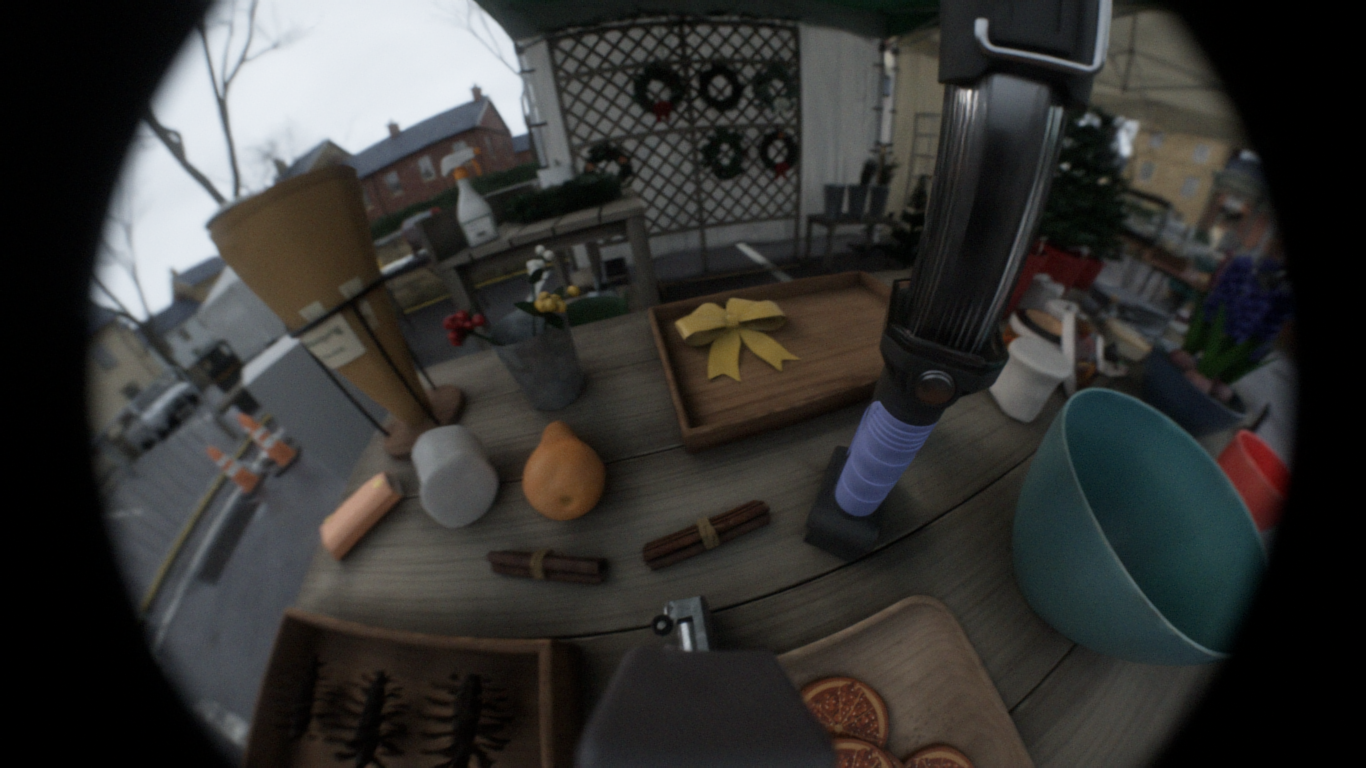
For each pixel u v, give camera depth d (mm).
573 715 115
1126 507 106
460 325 242
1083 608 65
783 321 408
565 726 104
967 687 98
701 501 242
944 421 266
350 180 174
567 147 1735
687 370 367
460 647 122
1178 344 184
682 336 393
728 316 413
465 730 87
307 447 512
